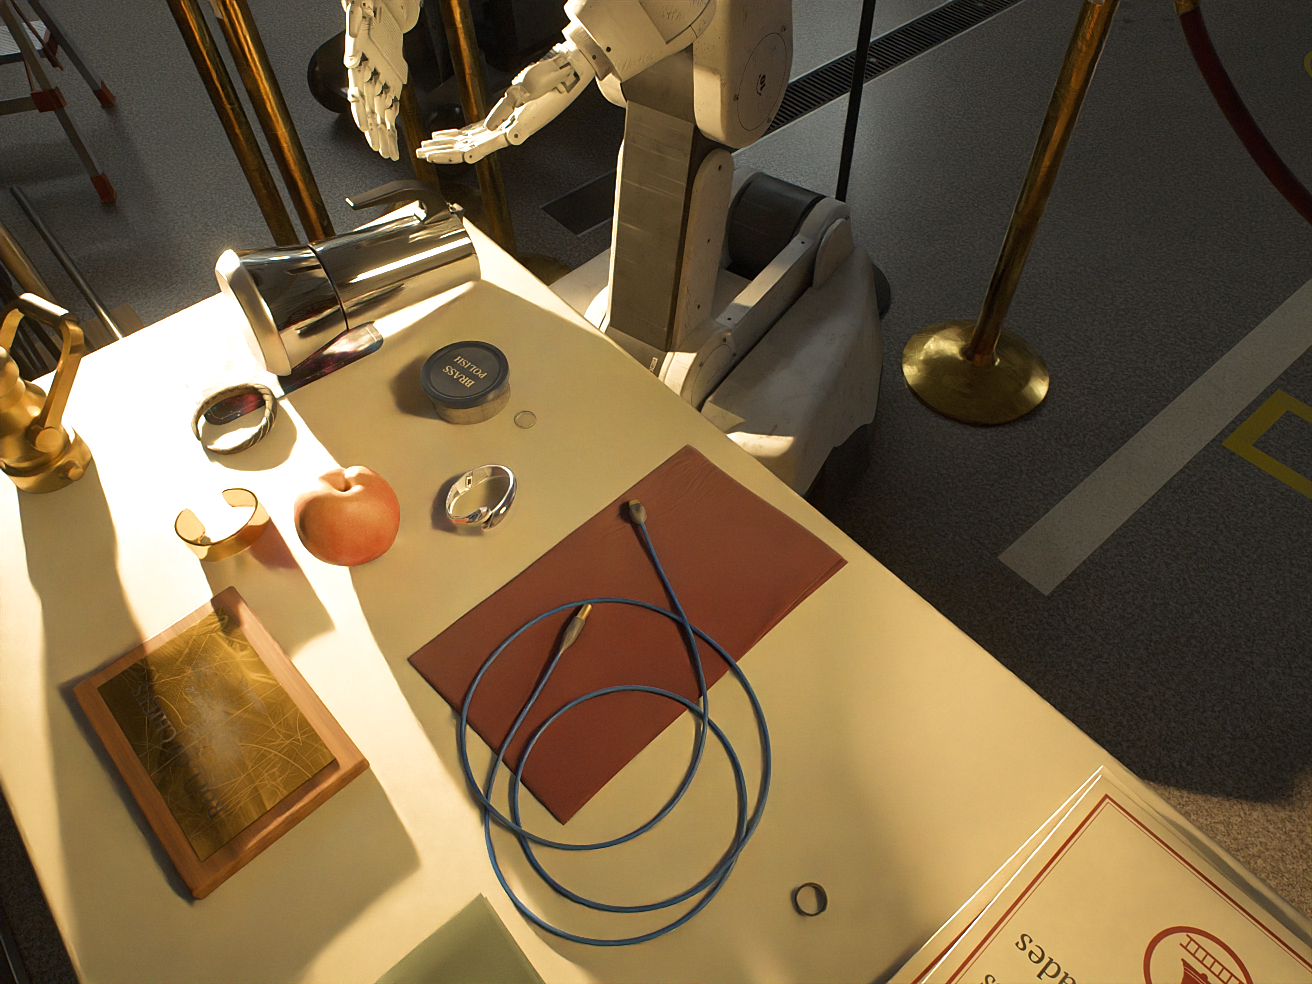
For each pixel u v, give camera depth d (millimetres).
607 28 790
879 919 567
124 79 2688
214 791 611
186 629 688
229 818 600
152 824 601
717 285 1544
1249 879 576
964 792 614
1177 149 2336
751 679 668
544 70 757
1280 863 1280
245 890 587
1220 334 1923
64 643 701
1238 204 2191
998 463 1728
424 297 890
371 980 554
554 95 802
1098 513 1652
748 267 1571
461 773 631
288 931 572
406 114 1977
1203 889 559
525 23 2348
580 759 633
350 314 841
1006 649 1492
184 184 2354
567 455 803
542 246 2161
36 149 2471
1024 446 1751
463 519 732
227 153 2436
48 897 589
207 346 898
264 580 731
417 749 642
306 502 683
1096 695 1439
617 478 785
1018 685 660
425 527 759
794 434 1287
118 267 2154
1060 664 1473
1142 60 2607
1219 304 1980
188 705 650
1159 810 604
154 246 2199
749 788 619
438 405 819
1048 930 548
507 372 820
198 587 729
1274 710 1417
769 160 2352
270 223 1929
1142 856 572
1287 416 1781
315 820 614
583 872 589
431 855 598
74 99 2626
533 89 757
